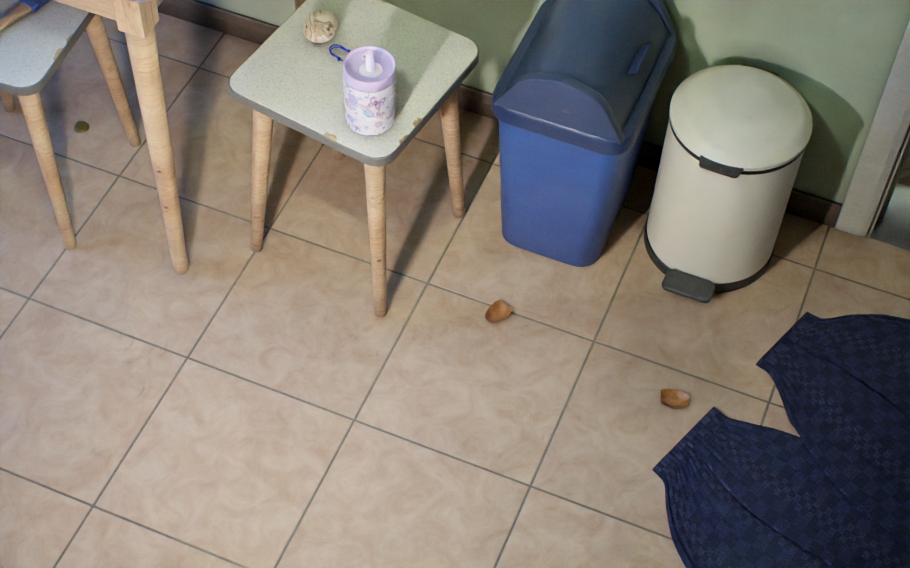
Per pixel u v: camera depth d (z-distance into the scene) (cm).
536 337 284.3
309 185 305.8
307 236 297.8
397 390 276.4
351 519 260.2
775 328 286.8
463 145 313.3
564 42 263.0
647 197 305.9
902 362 282.1
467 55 265.5
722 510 262.1
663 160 279.3
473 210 302.8
